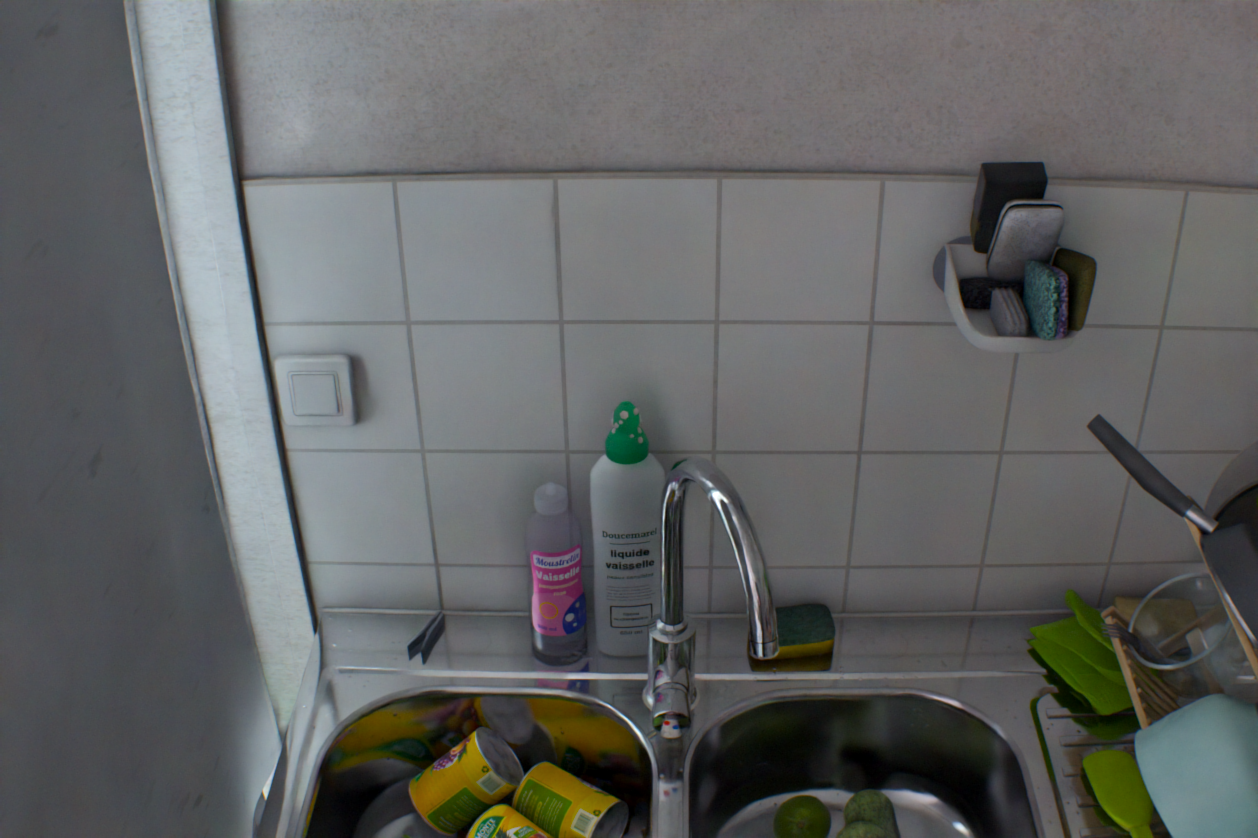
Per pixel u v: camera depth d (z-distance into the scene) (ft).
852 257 4.123
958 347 4.282
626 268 4.169
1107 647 4.606
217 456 4.568
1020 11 3.696
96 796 3.127
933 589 4.829
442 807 4.514
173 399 3.791
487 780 4.483
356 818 4.590
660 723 4.230
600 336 4.302
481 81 3.875
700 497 4.632
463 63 3.846
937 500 4.613
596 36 3.792
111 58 3.240
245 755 4.436
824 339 4.284
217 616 4.177
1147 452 4.482
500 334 4.308
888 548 4.732
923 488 4.586
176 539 3.809
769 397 4.407
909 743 4.663
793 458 4.534
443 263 4.176
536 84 3.877
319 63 3.850
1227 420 4.399
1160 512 4.618
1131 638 4.226
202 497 4.028
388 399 4.454
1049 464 4.518
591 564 4.806
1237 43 3.699
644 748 4.385
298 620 4.958
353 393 4.412
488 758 4.507
